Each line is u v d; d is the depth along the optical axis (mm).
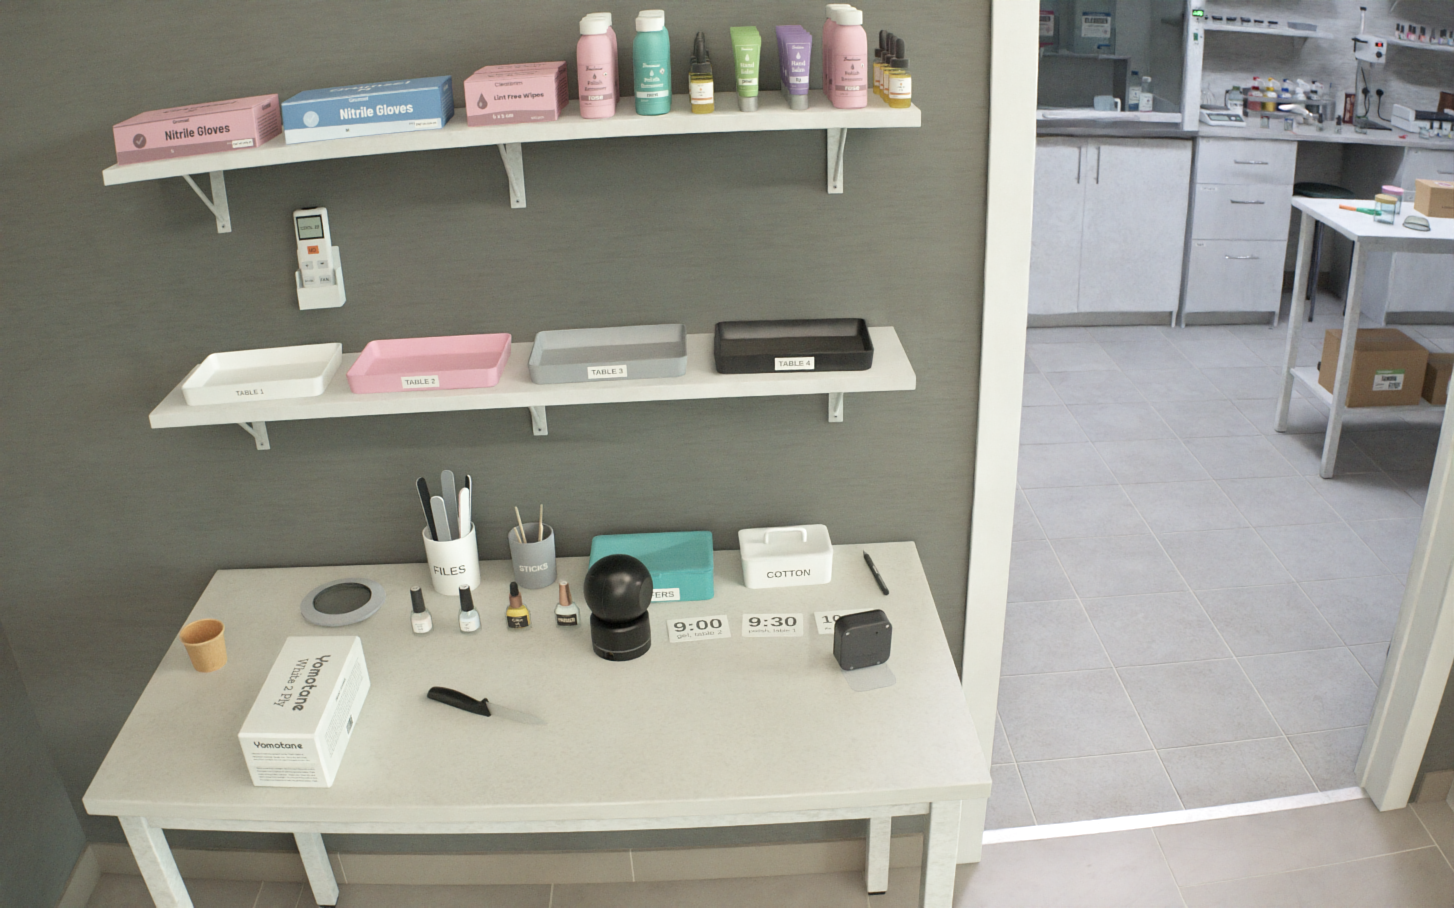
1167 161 4900
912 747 1548
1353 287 3581
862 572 1947
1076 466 4010
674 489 1993
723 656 1746
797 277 1847
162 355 1838
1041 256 5066
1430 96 5389
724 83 1711
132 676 2107
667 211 1791
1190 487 3851
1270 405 4449
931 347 1908
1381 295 5270
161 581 2021
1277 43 5267
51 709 2135
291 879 2331
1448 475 2149
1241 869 2308
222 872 2320
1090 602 3253
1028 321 5256
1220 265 5107
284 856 2302
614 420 1934
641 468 1974
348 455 1935
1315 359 4891
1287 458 4028
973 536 2047
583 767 1526
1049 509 3742
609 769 1522
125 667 2098
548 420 1928
